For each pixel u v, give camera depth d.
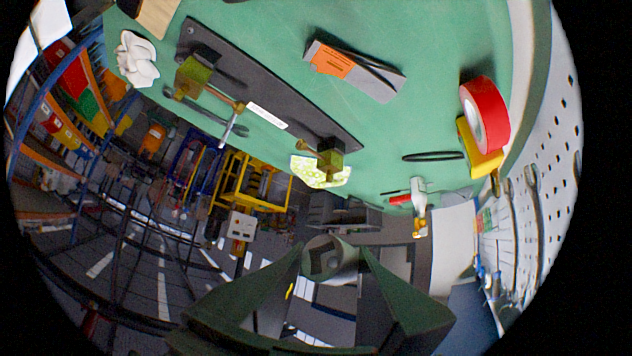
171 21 0.202
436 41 0.167
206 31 0.212
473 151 0.205
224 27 0.216
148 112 1.583
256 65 0.260
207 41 0.227
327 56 0.204
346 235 2.909
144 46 0.230
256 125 0.418
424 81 0.228
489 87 0.130
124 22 0.185
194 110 0.391
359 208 3.090
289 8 0.185
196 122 0.455
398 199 0.706
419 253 1.802
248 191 2.467
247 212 2.371
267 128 0.421
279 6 0.184
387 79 0.226
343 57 0.200
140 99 1.722
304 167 0.548
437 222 0.940
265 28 0.214
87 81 0.508
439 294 0.562
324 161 0.365
